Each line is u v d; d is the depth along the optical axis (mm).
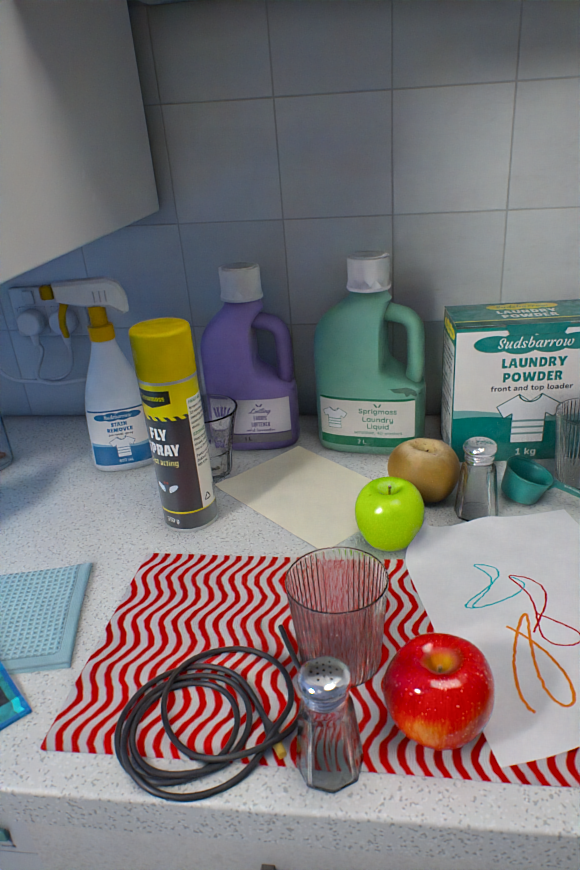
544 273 894
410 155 847
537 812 444
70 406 1079
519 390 826
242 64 822
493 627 598
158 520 793
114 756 503
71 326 981
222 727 519
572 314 807
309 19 792
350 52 802
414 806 453
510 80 796
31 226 586
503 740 494
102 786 481
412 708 459
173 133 869
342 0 779
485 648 577
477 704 456
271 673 567
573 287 898
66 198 647
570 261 883
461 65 795
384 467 875
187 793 467
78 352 1032
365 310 829
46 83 611
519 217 865
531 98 802
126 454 898
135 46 827
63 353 1036
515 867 490
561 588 640
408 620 614
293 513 788
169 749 504
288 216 899
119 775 488
